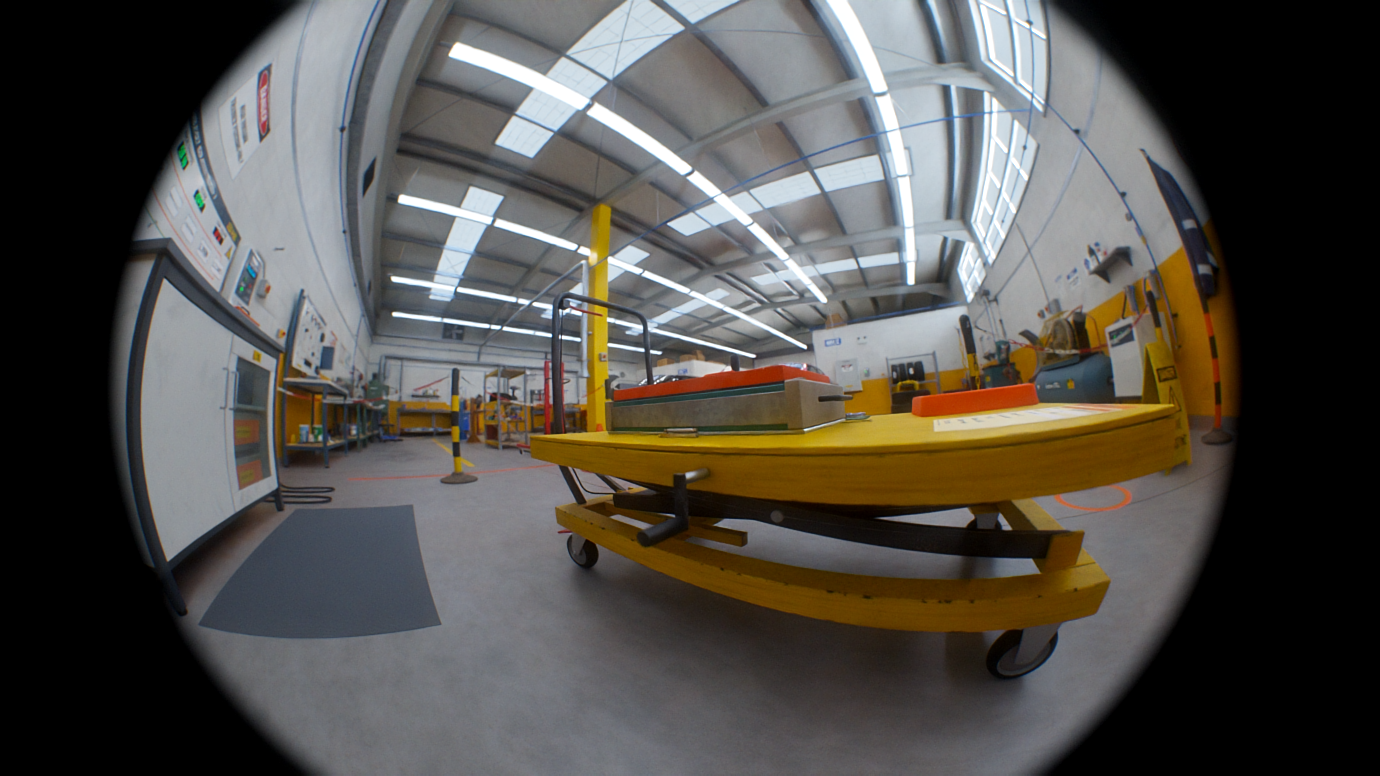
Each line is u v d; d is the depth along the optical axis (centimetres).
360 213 246.9
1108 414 9.6
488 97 213.5
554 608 53.2
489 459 308.6
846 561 66.6
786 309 1228.4
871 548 70.5
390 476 170.3
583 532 67.8
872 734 12.4
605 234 472.8
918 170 312.6
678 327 1330.6
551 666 33.3
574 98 177.9
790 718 20.3
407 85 121.4
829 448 28.8
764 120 263.3
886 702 17.5
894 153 227.0
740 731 19.4
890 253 623.9
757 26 134.4
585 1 96.9
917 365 614.2
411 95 155.4
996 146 157.6
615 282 870.0
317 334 193.2
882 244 590.9
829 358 831.1
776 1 93.1
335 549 49.1
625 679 32.0
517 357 1040.5
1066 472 11.6
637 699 27.2
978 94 104.3
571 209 513.1
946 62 88.8
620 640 43.4
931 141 238.4
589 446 57.6
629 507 74.4
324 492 96.6
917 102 179.2
